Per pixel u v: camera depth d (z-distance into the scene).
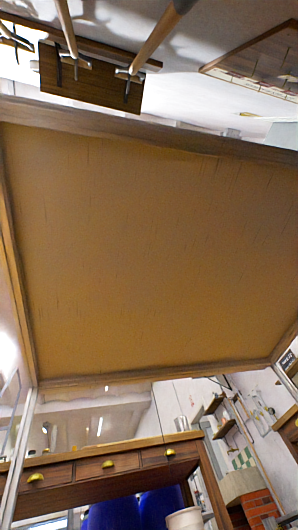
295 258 0.923
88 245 0.705
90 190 0.615
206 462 1.749
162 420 6.511
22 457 0.787
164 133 0.540
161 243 0.754
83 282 0.778
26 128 0.512
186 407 5.113
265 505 2.620
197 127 3.560
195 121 2.985
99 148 0.563
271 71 0.778
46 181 0.581
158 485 1.972
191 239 0.769
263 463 2.940
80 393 7.089
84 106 3.111
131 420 8.632
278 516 2.560
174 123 3.403
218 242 0.799
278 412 2.762
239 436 3.400
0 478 1.469
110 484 1.680
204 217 0.732
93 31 0.813
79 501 1.763
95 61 1.134
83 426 8.332
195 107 1.926
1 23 0.716
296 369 2.495
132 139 0.534
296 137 1.552
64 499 1.659
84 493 1.675
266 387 2.960
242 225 0.779
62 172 0.577
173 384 5.866
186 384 5.174
